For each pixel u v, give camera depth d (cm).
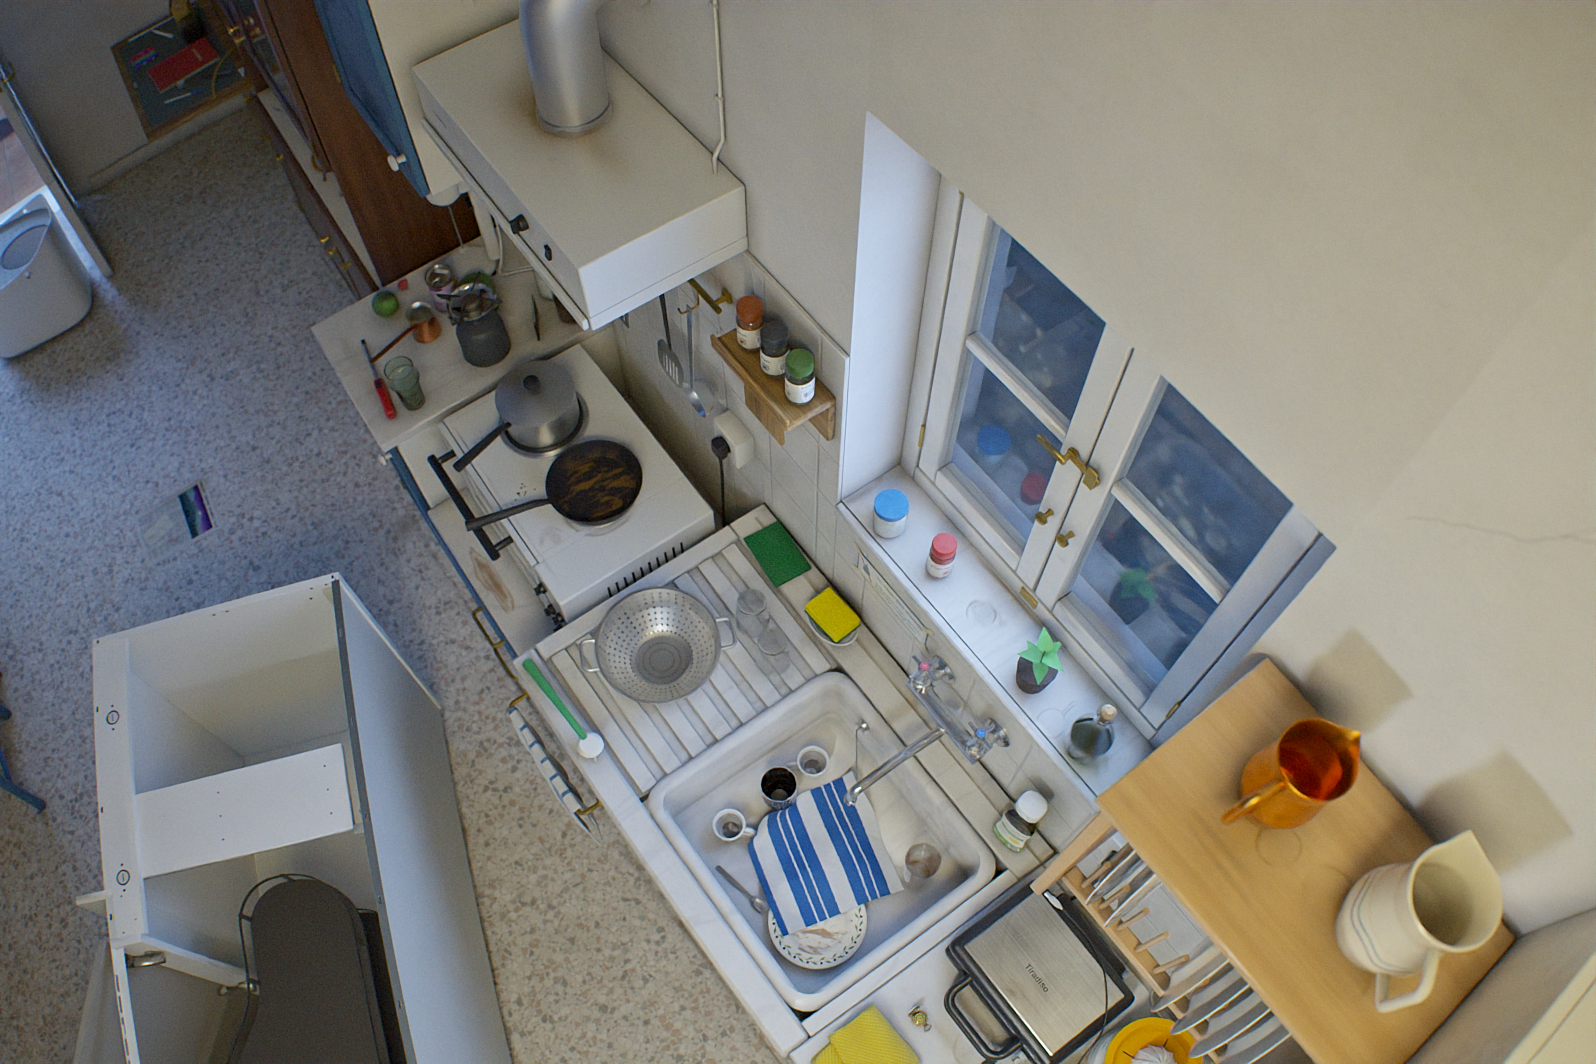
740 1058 267.8
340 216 300.8
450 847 266.9
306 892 226.1
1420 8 62.3
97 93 377.5
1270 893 104.2
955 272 155.1
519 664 222.3
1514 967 95.2
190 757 254.7
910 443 198.0
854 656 224.7
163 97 332.7
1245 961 101.1
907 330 170.7
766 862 222.1
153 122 326.5
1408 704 101.3
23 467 344.4
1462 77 62.7
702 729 219.7
